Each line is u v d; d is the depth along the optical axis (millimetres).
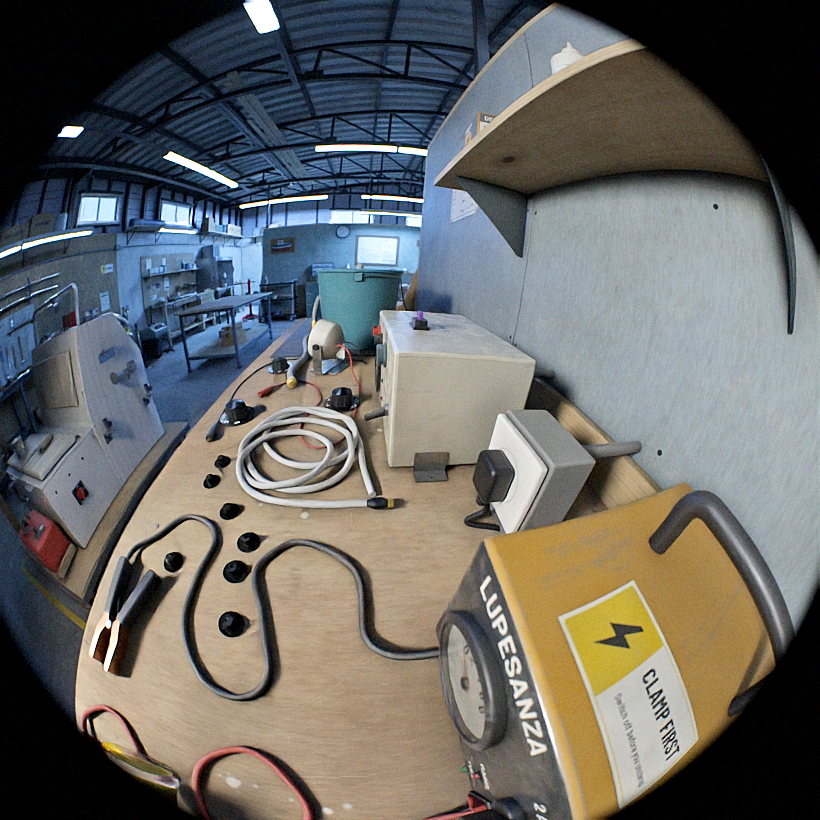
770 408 78
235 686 108
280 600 182
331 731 95
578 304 353
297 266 5275
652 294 213
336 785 54
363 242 5203
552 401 415
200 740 53
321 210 6890
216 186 3767
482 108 448
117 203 1647
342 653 152
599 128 111
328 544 239
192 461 309
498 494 228
